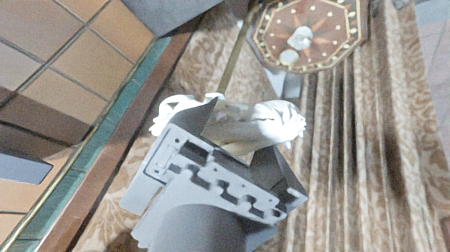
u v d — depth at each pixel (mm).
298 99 1067
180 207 107
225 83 429
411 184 550
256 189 107
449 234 481
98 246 355
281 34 718
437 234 542
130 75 391
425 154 632
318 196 683
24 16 279
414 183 563
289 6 620
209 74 627
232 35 749
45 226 298
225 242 92
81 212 327
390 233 512
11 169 167
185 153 103
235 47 480
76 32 324
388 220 525
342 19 609
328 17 616
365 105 757
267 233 116
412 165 593
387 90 745
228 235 96
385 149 702
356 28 622
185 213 102
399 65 796
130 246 399
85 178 333
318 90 883
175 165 103
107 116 369
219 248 88
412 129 683
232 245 94
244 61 806
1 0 265
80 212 326
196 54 583
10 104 264
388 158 677
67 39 314
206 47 621
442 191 564
